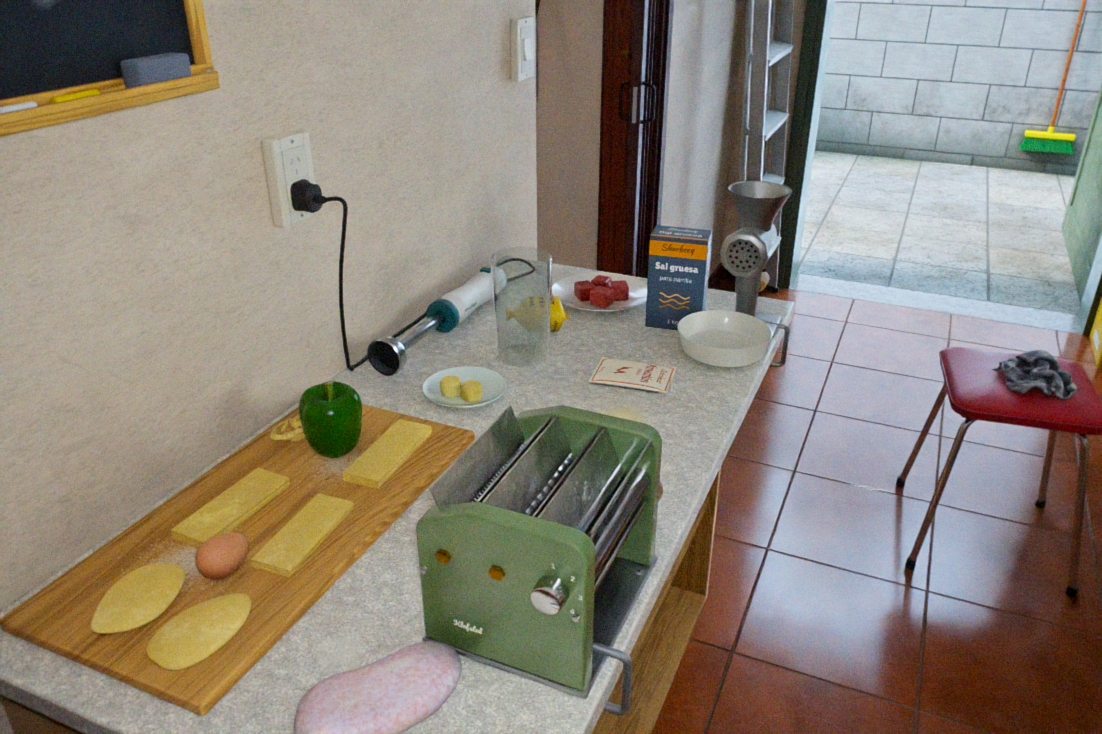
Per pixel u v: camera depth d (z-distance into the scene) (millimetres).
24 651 835
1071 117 5300
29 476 889
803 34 3307
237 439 1167
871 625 1974
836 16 5588
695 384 1317
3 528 873
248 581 900
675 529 1005
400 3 1320
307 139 1153
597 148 2832
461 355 1401
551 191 2964
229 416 1144
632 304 1562
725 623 1977
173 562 925
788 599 2048
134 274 962
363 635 855
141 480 1026
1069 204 4376
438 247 1560
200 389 1087
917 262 4053
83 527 962
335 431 1065
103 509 983
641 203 2708
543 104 2843
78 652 814
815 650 1906
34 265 851
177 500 1024
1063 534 2268
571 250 3028
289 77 1129
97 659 806
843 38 5628
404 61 1357
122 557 933
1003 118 5448
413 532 998
